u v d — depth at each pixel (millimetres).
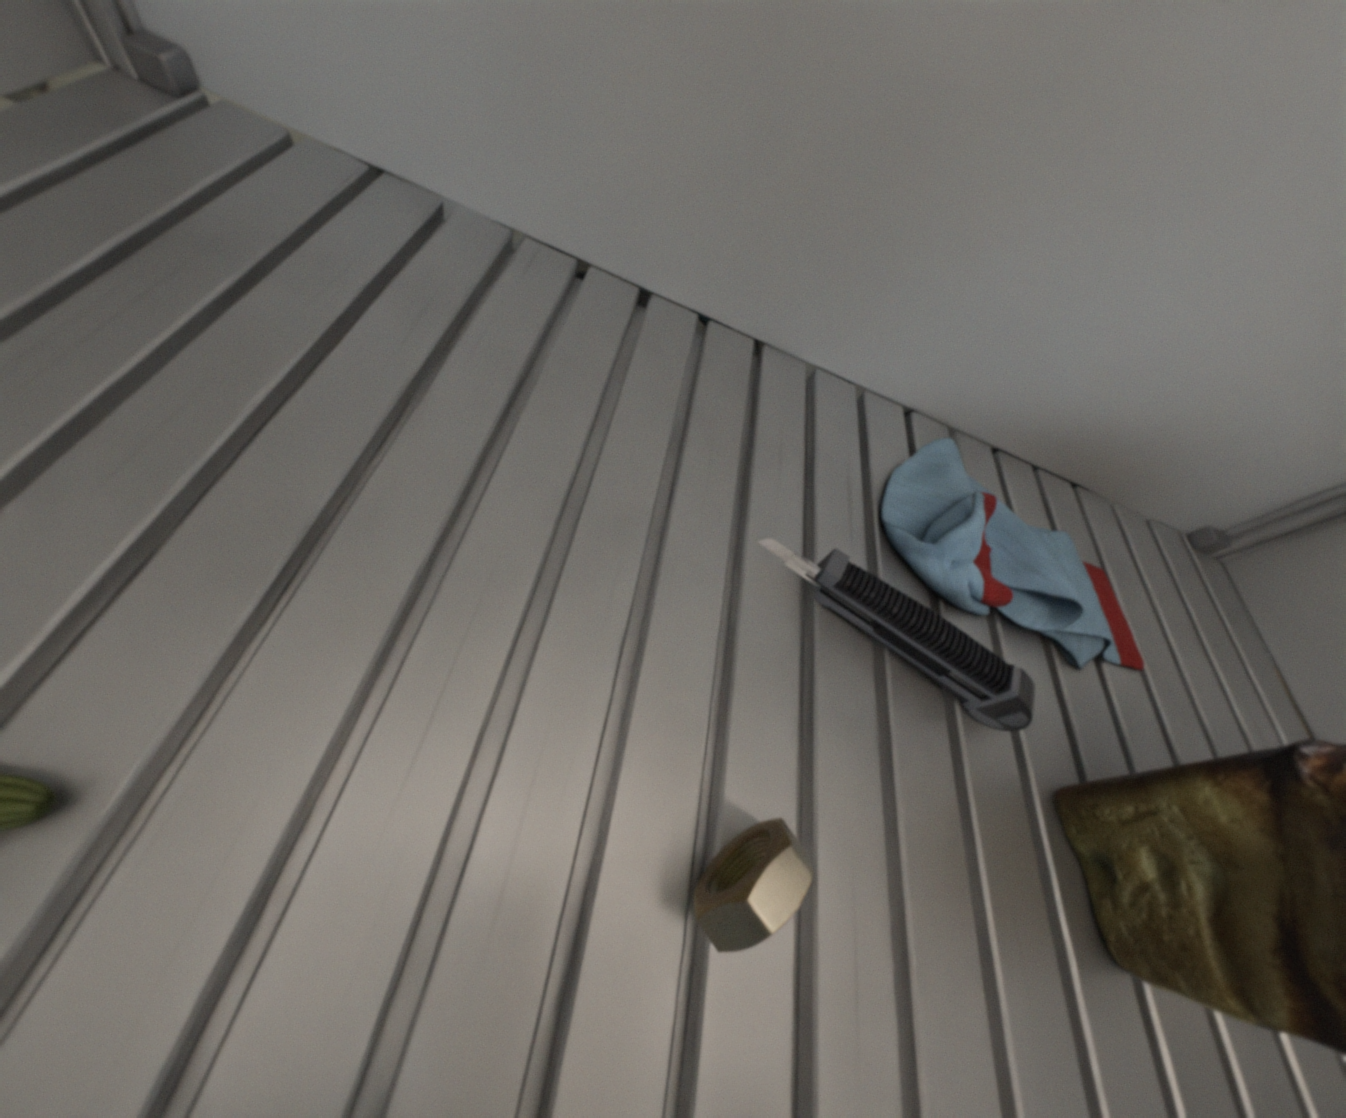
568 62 239
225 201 242
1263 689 369
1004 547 311
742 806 193
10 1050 111
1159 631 356
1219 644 377
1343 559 374
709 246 301
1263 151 226
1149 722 304
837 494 301
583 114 255
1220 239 257
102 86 249
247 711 154
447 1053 134
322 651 168
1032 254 277
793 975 173
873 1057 169
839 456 320
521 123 263
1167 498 413
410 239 278
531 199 294
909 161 250
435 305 259
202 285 217
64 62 242
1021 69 217
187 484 179
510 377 254
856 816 208
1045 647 310
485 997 142
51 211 208
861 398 370
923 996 184
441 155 282
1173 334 301
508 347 263
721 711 218
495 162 280
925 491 318
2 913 119
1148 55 207
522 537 214
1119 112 223
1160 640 351
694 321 333
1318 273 263
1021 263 281
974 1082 177
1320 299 273
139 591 158
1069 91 220
